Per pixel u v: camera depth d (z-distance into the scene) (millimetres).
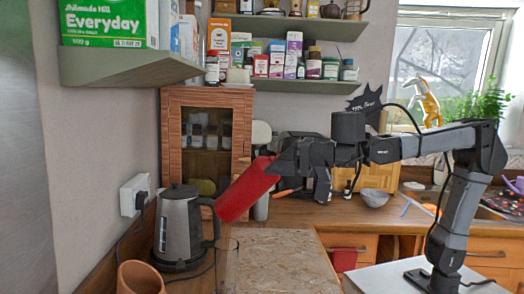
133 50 506
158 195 832
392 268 850
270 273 837
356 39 1573
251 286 778
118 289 603
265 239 1029
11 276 423
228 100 1061
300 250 966
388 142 628
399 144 638
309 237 1055
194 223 838
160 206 820
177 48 655
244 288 769
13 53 409
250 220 1178
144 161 965
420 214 1304
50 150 498
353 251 1173
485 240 1218
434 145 632
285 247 981
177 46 654
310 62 1463
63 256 546
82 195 601
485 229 1190
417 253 1251
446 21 1804
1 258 404
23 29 426
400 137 627
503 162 636
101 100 664
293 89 1591
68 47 503
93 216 648
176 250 817
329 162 635
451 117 1788
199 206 864
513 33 1792
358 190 1511
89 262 639
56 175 516
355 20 1411
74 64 509
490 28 1817
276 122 1709
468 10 1784
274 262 892
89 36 504
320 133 1574
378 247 1430
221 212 743
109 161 715
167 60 535
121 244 760
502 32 1816
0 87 390
